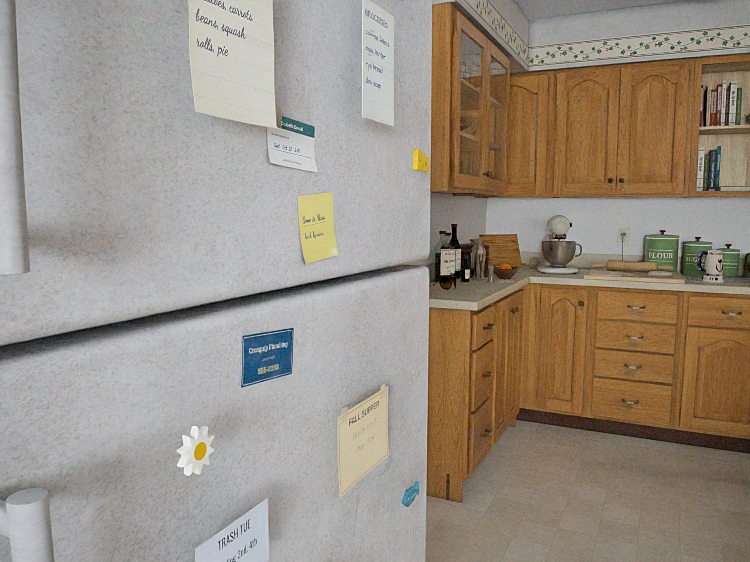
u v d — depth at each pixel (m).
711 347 3.083
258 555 0.568
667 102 3.306
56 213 0.393
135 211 0.453
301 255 0.665
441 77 2.459
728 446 3.174
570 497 2.680
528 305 3.504
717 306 3.043
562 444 3.295
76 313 0.411
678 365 3.176
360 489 0.833
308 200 0.670
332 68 0.701
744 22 3.086
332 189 0.718
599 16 3.400
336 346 0.748
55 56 0.385
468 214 3.794
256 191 0.586
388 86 0.768
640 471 2.940
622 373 3.289
